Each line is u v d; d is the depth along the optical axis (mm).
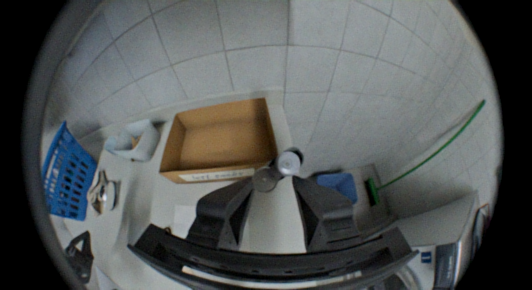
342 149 772
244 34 246
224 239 61
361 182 1083
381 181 1042
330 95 416
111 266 108
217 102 365
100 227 171
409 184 667
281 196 255
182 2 150
